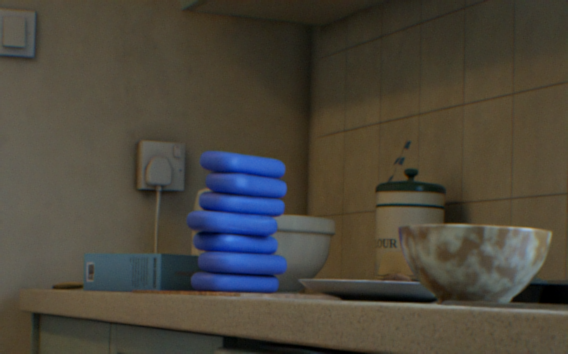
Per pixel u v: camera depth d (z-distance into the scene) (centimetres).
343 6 249.1
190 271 222.5
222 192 167.2
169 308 164.4
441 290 124.5
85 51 258.3
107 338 204.3
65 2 256.4
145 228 264.6
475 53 212.1
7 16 251.5
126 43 261.3
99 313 195.6
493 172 207.1
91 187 260.2
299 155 275.9
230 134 270.2
